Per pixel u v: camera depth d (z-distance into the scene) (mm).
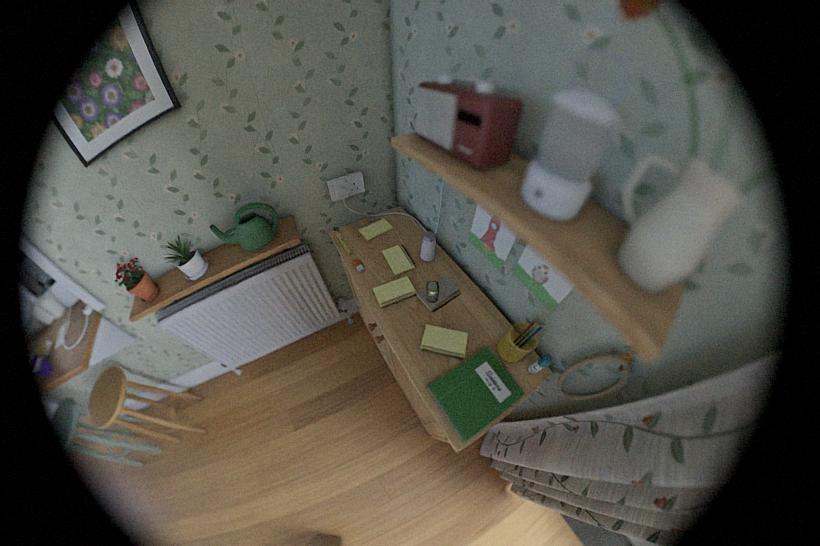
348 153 805
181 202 569
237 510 726
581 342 451
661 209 159
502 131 313
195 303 761
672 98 147
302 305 1123
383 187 1003
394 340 629
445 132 375
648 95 172
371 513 808
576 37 205
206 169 559
